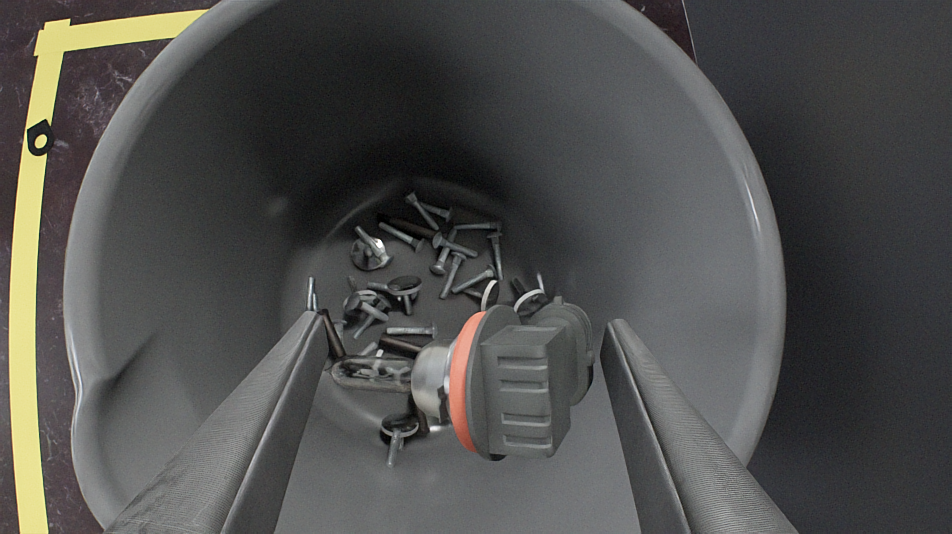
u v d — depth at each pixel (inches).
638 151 11.95
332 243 17.49
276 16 9.11
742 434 8.96
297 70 10.81
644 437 3.32
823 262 14.77
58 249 16.09
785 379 16.66
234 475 2.82
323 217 17.15
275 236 15.02
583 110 12.35
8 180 16.01
